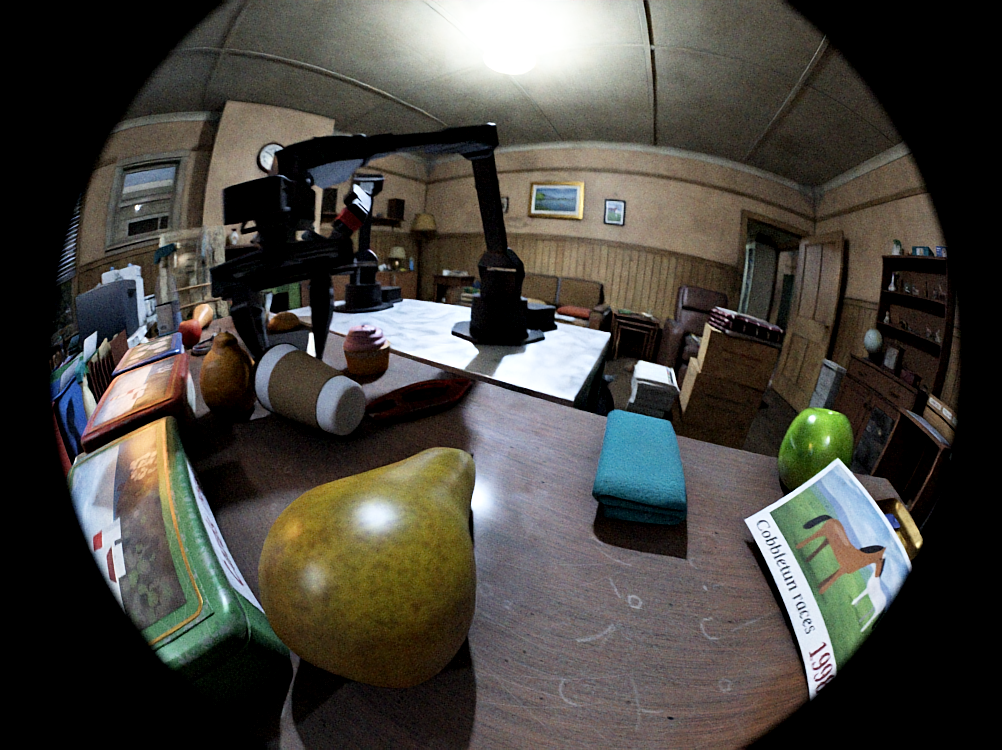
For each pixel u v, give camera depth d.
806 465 0.113
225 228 1.472
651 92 1.409
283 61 0.753
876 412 0.715
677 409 1.265
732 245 2.403
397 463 0.103
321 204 2.363
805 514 0.083
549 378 0.405
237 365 0.170
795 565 0.064
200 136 0.872
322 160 0.195
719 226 2.418
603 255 3.224
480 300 0.569
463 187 3.831
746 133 1.357
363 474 0.081
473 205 3.846
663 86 1.271
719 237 2.461
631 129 2.194
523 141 3.055
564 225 3.348
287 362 0.178
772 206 1.947
